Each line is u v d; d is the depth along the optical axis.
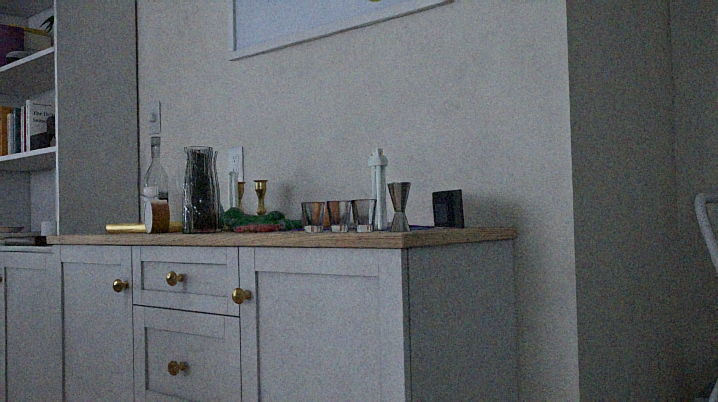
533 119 1.419
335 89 1.788
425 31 1.600
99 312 1.781
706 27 1.913
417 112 1.614
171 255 1.556
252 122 2.005
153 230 1.718
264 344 1.357
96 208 2.264
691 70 1.938
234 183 1.786
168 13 2.290
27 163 2.578
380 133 1.688
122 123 2.351
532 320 1.419
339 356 1.225
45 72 2.497
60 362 1.904
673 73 1.970
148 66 2.368
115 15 2.346
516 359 1.428
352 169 1.747
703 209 1.354
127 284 1.673
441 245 1.219
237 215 1.777
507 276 1.411
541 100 1.408
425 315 1.171
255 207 1.994
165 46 2.301
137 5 2.416
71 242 1.841
